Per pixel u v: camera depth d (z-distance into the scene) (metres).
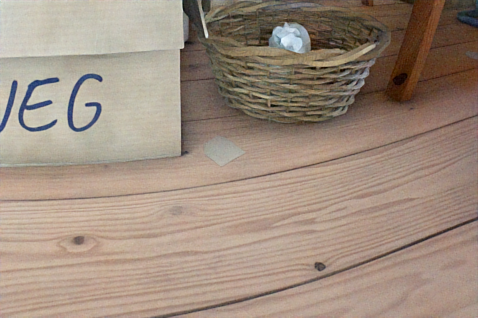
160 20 0.360
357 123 0.482
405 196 0.325
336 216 0.311
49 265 0.253
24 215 0.307
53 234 0.288
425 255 0.252
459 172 0.348
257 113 0.513
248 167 0.400
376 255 0.258
